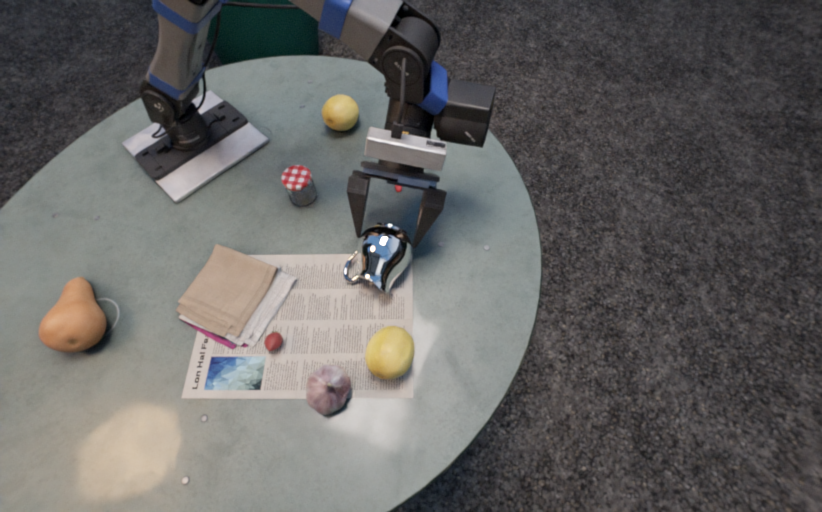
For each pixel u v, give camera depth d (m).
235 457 0.519
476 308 0.611
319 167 0.746
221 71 0.879
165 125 0.699
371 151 0.485
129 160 0.762
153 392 0.559
